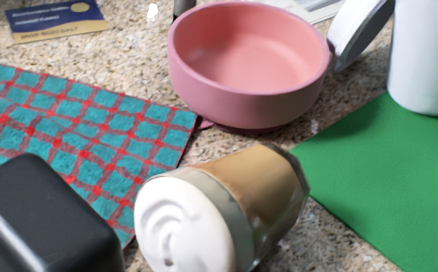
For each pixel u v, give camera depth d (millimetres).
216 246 489
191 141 653
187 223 494
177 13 742
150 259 534
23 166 416
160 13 783
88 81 697
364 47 747
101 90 683
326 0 824
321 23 795
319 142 662
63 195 403
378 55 764
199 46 717
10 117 622
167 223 507
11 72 690
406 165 651
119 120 658
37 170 414
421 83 673
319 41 681
